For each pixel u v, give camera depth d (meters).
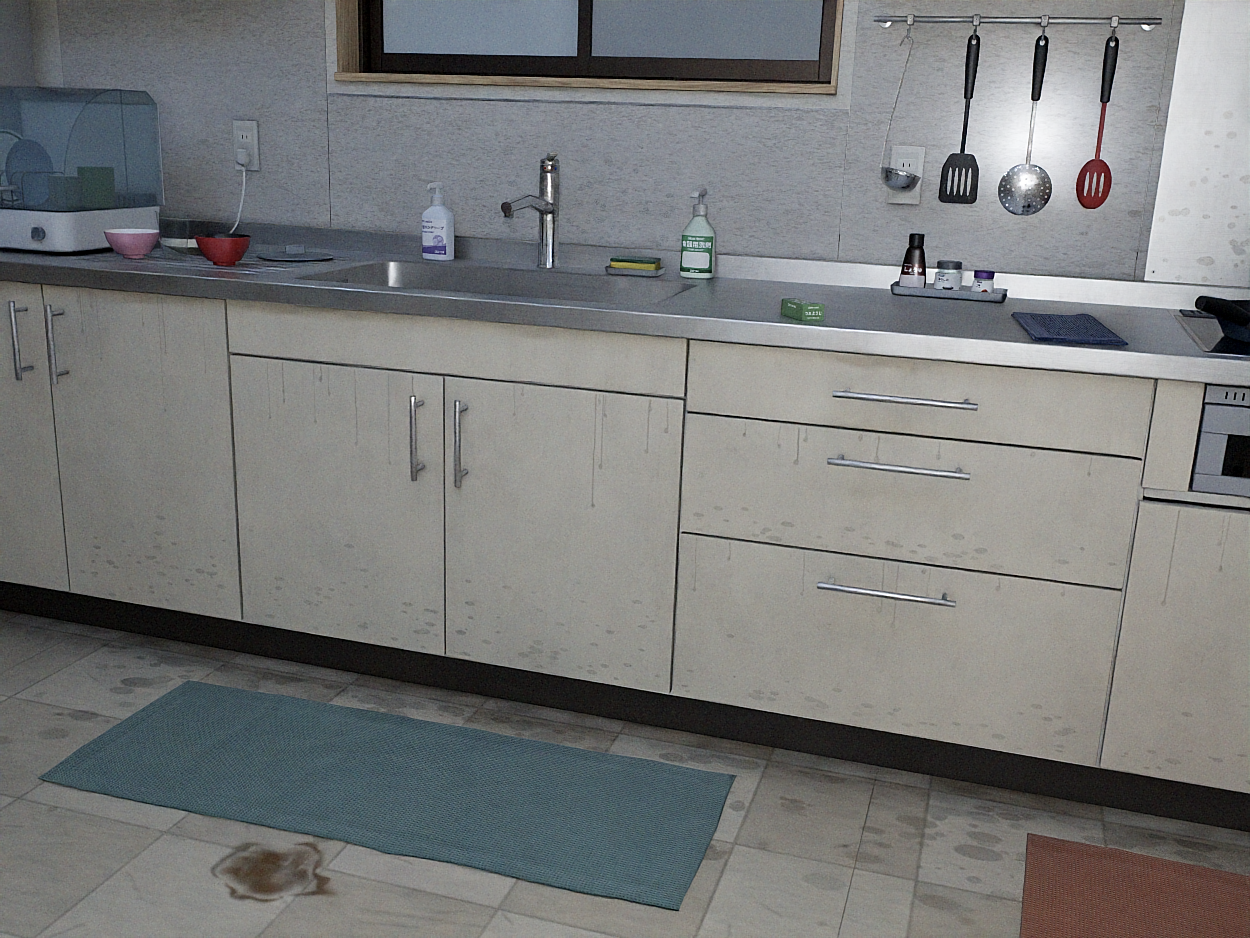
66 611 2.875
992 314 2.319
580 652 2.409
